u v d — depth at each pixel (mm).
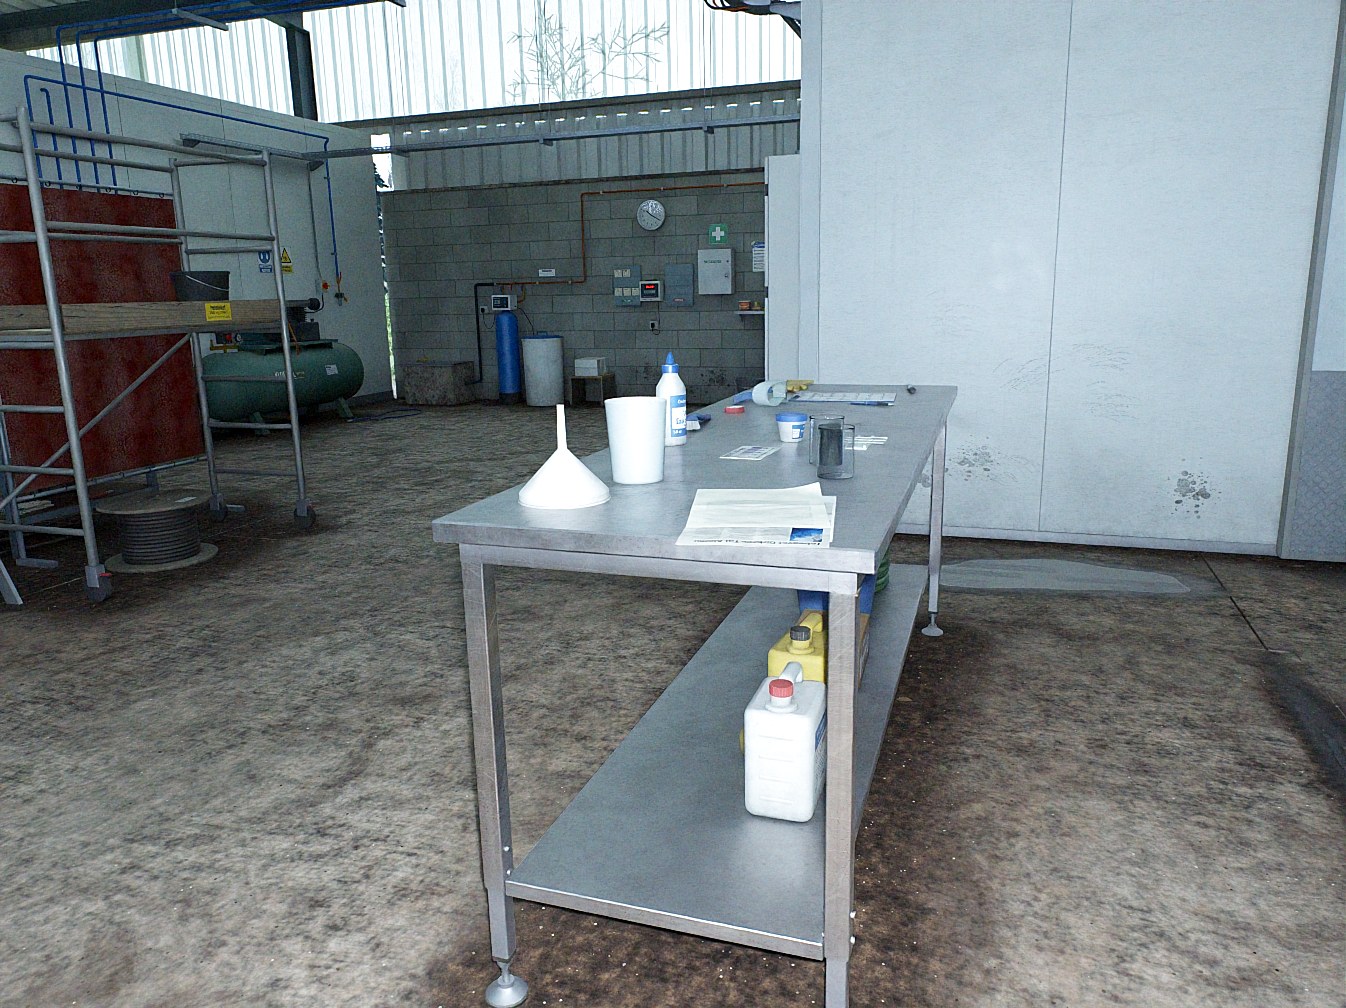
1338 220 3927
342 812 2365
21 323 4292
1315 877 2027
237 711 2955
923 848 2161
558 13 10423
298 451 5182
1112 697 2918
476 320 11141
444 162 11278
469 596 1559
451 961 1830
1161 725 2729
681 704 2350
